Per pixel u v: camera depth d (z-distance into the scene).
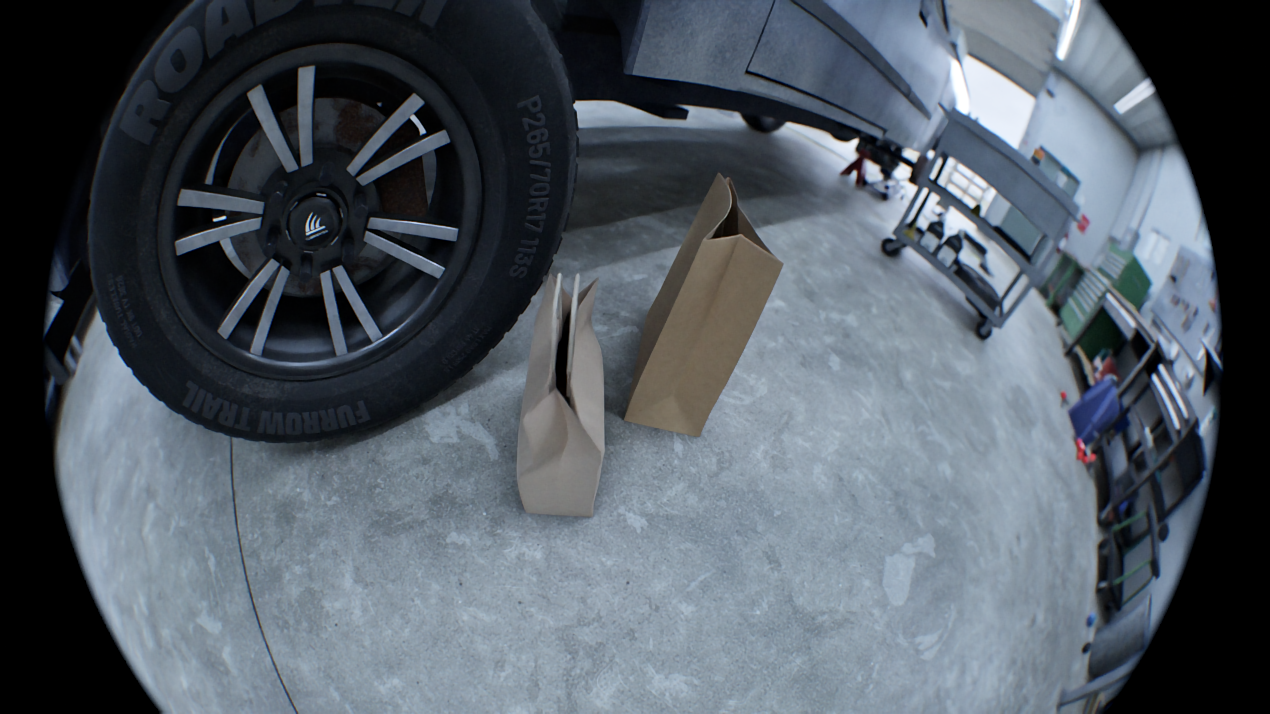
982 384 1.024
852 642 0.441
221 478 0.391
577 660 0.404
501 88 0.323
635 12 0.394
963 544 0.575
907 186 3.842
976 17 1.506
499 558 0.487
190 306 0.208
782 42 0.535
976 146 0.916
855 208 2.017
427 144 0.351
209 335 0.249
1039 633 0.341
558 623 0.438
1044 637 0.322
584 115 2.337
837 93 0.771
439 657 0.360
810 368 0.881
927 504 0.648
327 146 0.311
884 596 0.500
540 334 0.509
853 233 1.652
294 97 0.256
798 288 1.129
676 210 1.348
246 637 0.228
